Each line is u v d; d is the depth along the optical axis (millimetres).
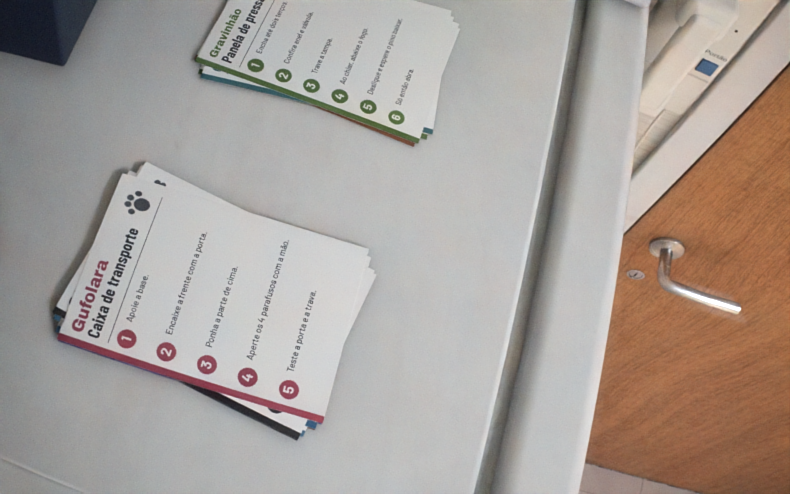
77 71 520
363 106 548
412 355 489
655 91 798
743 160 942
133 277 468
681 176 1007
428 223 526
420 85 564
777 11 728
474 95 574
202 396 454
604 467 2062
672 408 1628
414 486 458
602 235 554
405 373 484
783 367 1359
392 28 580
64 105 508
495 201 543
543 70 596
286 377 463
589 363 514
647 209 1089
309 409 458
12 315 448
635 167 1011
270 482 443
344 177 527
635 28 641
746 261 1118
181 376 451
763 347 1316
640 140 943
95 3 540
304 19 568
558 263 540
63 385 439
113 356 447
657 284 1234
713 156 952
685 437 1752
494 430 497
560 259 541
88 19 538
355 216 518
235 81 537
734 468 1860
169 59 537
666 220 1089
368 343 487
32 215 475
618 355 1477
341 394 471
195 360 456
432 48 579
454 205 535
